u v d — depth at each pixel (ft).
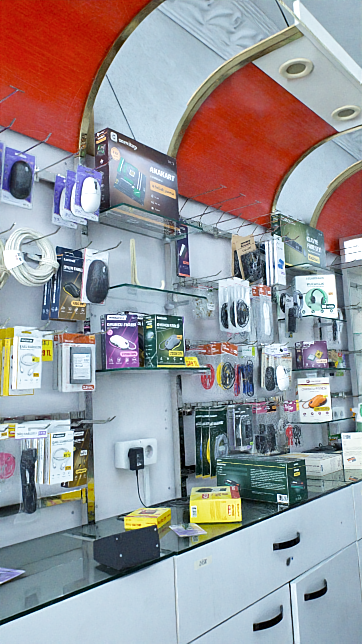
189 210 7.053
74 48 5.196
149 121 6.746
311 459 7.160
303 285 8.607
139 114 6.615
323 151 10.847
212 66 8.031
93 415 5.409
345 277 10.207
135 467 5.439
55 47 5.087
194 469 6.391
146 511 4.978
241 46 8.447
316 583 5.486
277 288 8.396
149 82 6.840
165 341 5.553
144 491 5.812
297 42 5.749
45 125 5.291
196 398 6.695
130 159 5.742
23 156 5.135
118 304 5.861
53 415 4.944
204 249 7.204
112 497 5.470
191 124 6.658
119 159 5.610
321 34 5.812
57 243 5.322
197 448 6.390
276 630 4.921
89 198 4.976
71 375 4.776
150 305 6.253
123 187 5.605
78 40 5.161
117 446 5.535
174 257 6.541
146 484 5.808
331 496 6.073
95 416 5.427
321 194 10.517
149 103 6.789
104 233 5.828
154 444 5.830
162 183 6.115
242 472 5.887
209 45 7.985
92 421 4.965
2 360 4.340
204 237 7.237
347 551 6.187
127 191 5.645
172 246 6.537
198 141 6.889
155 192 5.999
